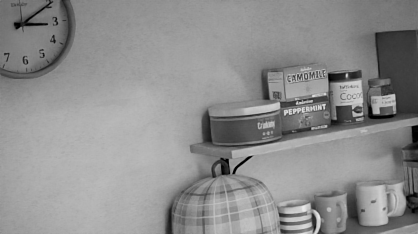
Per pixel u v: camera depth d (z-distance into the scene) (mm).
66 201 2164
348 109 2399
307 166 2500
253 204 2197
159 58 2270
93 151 2193
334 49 2531
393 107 2459
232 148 2183
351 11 2554
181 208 2195
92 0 2178
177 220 2200
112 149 2217
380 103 2448
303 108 2351
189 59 2311
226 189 2183
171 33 2283
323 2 2507
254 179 2252
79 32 2165
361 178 2593
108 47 2202
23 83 2103
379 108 2450
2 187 2088
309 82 2354
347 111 2400
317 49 2503
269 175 2441
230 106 2267
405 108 2530
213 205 2155
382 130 2369
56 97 2143
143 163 2259
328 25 2518
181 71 2301
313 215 2516
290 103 2334
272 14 2427
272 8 2427
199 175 2337
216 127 2233
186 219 2169
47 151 2137
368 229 2420
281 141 2220
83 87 2175
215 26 2344
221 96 2360
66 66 2152
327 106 2382
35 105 2119
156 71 2267
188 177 2322
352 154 2574
